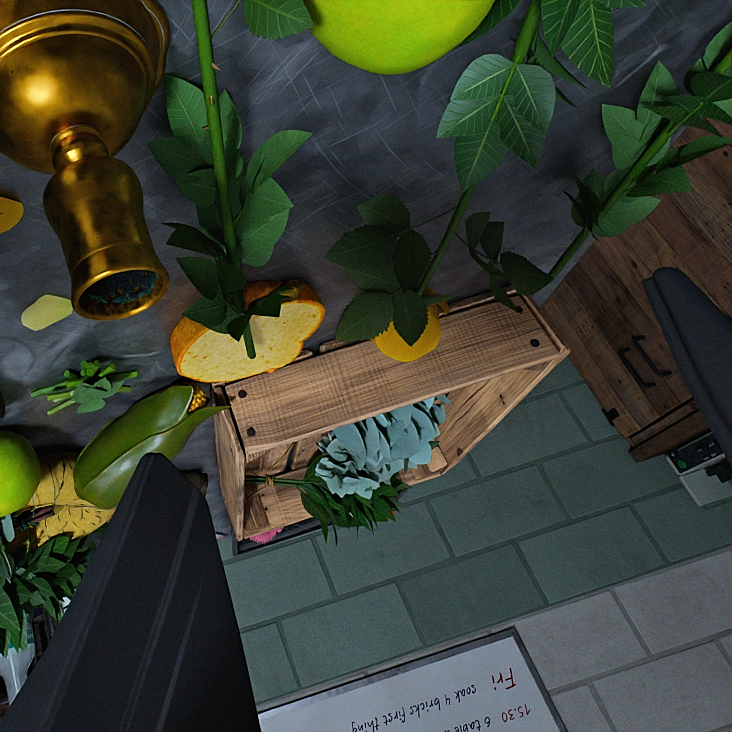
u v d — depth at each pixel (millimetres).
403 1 228
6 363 498
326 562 2293
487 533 2285
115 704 80
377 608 2209
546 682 2066
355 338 487
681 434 2083
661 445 2181
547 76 306
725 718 1978
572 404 2465
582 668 2074
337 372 615
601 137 466
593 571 2197
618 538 2236
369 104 369
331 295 555
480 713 2031
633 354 2184
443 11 229
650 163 444
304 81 341
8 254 391
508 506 2319
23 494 561
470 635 2147
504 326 621
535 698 2035
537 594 2182
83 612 83
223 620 96
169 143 325
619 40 383
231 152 336
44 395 561
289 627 2209
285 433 592
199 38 252
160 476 99
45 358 508
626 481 2319
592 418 2434
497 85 317
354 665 2139
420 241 424
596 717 2011
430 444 686
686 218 1836
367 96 363
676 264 1913
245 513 927
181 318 515
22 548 787
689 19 385
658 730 1981
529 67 307
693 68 392
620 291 2158
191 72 315
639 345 2099
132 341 524
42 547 780
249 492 953
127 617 85
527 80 309
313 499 891
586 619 2135
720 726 1971
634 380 2218
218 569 100
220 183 326
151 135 342
